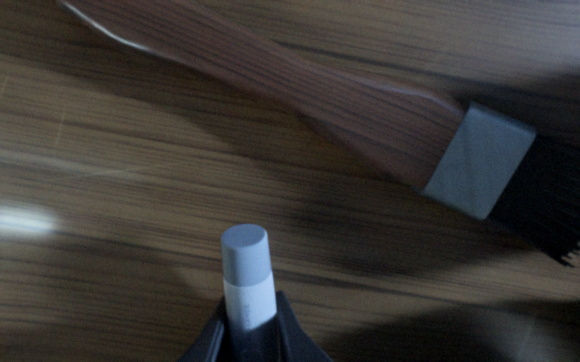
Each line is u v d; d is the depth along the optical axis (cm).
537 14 11.8
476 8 11.8
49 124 12.9
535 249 14.0
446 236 13.9
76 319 15.0
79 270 14.4
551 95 12.5
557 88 12.4
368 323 14.9
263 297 11.8
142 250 14.2
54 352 15.5
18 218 13.9
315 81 11.2
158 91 12.6
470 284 14.4
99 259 14.3
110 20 10.7
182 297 14.7
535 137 11.6
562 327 14.9
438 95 11.2
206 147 13.1
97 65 12.3
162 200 13.6
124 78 12.4
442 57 12.2
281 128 12.8
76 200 13.6
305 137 12.9
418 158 11.7
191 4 10.7
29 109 12.8
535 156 11.8
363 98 11.2
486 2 11.7
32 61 12.3
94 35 12.1
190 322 15.0
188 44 10.9
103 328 15.1
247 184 13.4
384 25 11.9
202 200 13.6
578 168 11.8
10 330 15.2
